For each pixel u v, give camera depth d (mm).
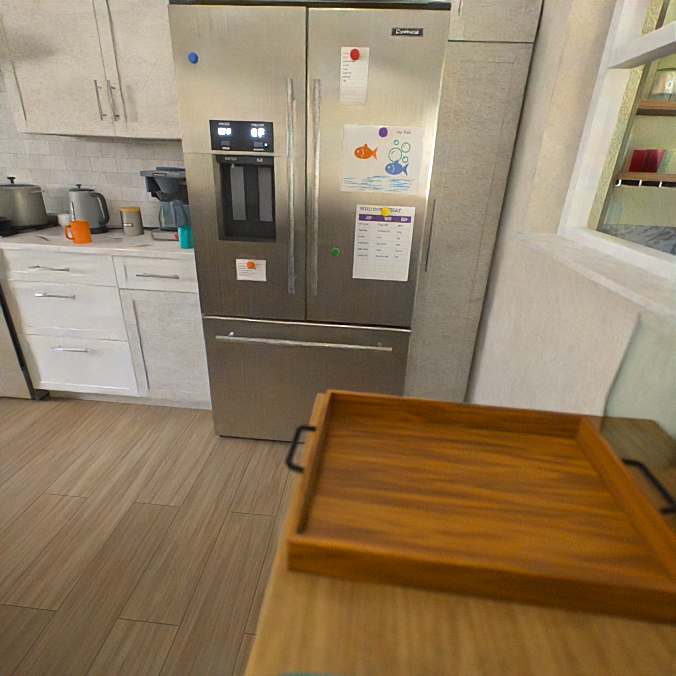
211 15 1289
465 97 1498
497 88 1478
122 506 1642
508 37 1410
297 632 376
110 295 1949
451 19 1403
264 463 1905
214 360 1812
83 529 1535
